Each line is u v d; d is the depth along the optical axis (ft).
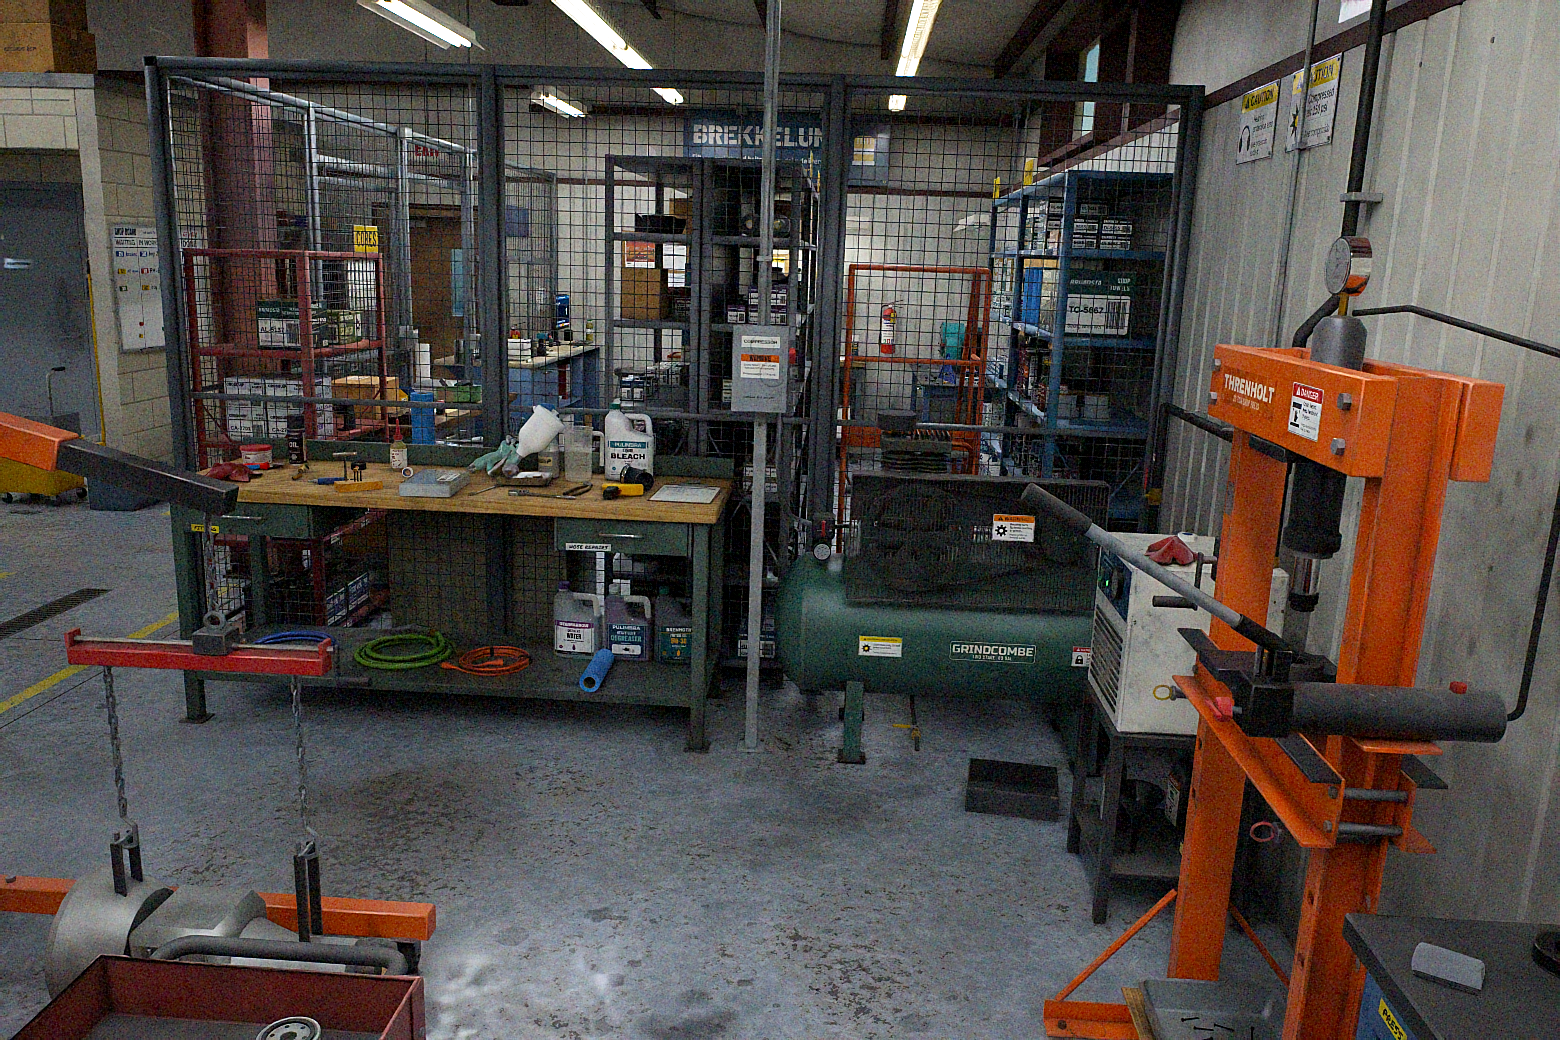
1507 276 7.287
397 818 11.845
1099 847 10.326
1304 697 5.744
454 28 19.993
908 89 14.033
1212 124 13.522
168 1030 4.654
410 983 4.648
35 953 9.378
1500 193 7.406
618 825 11.877
